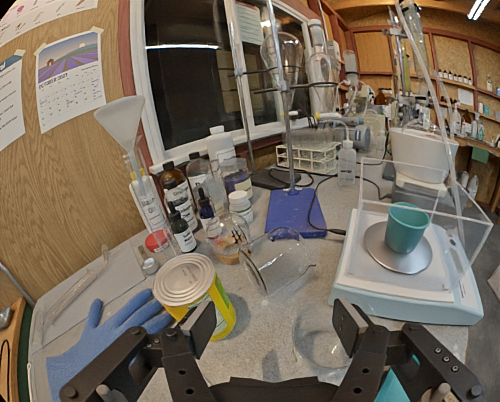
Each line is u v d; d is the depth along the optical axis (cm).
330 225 37.7
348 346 6.8
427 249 18.0
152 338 6.3
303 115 89.6
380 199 41.3
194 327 7.4
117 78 31.7
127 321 19.6
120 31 24.4
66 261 31.3
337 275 20.2
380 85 172.6
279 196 49.0
